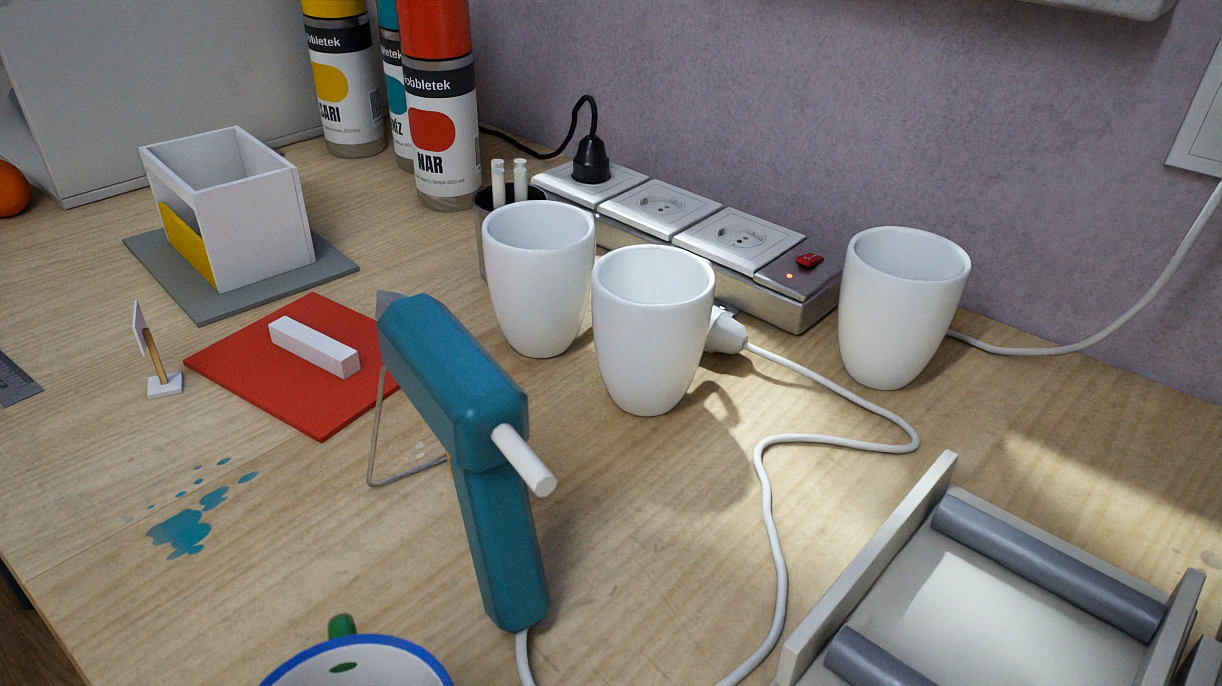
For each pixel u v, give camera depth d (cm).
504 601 41.5
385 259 75.7
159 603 45.0
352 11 85.9
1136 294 62.3
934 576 45.1
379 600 45.4
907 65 66.5
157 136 85.4
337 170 91.4
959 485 53.7
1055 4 54.2
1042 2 54.6
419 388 39.8
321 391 59.2
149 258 73.9
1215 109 53.7
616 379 55.9
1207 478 54.8
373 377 60.7
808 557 48.5
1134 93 57.1
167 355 63.1
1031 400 61.0
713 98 80.2
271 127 94.2
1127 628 41.7
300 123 96.6
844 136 72.7
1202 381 61.8
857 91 70.2
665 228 72.9
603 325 53.9
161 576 46.5
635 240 74.4
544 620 44.6
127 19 79.3
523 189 67.8
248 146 74.5
